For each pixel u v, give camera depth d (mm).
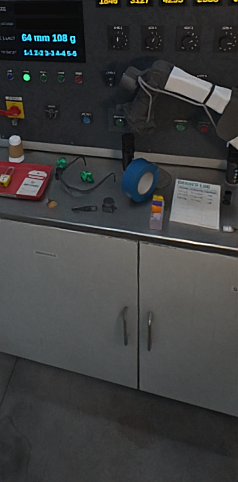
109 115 1590
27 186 1571
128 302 1470
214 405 1563
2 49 1607
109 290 1474
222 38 1326
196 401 1586
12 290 1645
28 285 1601
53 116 1662
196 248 1273
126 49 1457
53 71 1586
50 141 1732
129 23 1415
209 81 1415
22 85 1657
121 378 1669
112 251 1389
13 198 1529
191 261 1303
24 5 1499
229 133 1227
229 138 1234
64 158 1669
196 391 1561
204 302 1359
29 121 1722
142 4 1370
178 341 1475
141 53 1447
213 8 1311
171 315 1431
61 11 1465
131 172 1393
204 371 1500
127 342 1519
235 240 1257
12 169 1679
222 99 1208
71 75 1569
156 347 1525
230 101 1186
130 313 1491
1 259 1585
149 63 1454
